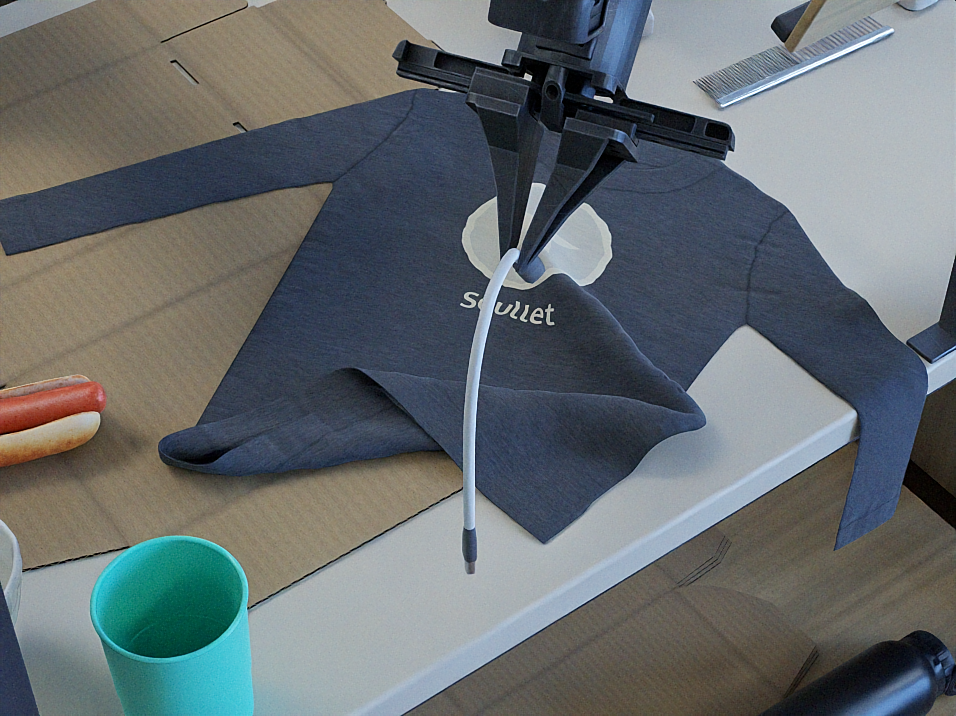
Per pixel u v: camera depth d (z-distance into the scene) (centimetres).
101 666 101.0
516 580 104.9
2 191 126.9
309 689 99.9
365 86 134.7
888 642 171.5
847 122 132.4
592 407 110.9
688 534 109.6
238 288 120.5
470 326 117.8
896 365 115.5
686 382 115.0
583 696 174.3
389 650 101.7
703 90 134.6
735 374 115.7
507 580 104.9
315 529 107.0
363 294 119.8
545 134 131.2
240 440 110.2
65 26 139.5
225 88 134.5
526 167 94.3
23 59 136.8
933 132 131.6
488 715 172.9
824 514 190.3
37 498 108.6
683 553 185.8
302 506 108.1
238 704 95.5
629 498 108.9
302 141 130.1
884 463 118.8
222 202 126.1
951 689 173.1
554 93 91.6
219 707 93.9
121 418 112.8
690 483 109.7
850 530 122.3
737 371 115.9
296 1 141.7
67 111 132.7
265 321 118.1
